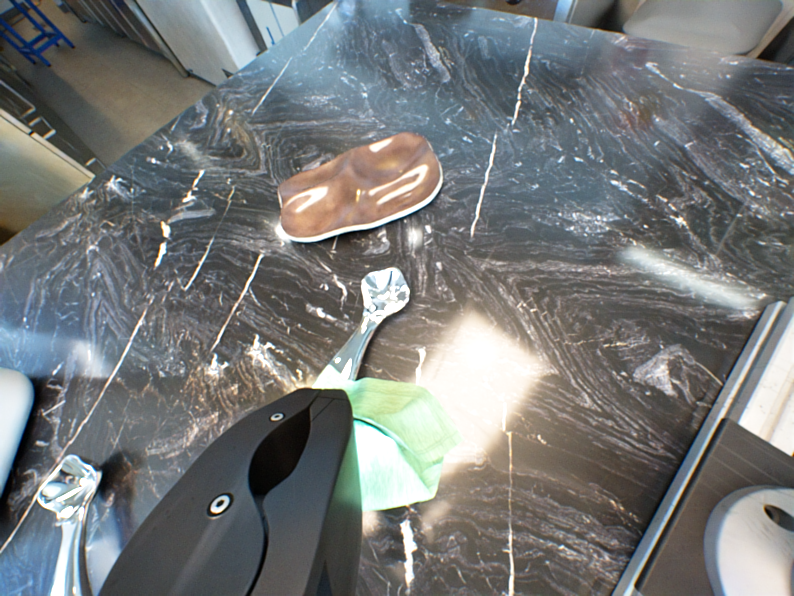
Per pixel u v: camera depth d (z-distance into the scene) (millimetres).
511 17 492
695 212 293
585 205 318
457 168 373
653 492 211
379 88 475
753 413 196
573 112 378
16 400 312
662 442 222
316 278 341
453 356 276
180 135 522
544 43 447
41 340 377
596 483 218
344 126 450
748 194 291
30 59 3123
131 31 2401
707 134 328
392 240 344
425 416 252
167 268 390
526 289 290
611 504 212
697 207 294
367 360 289
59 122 1858
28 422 329
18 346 379
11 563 269
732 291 257
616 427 231
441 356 278
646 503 209
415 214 354
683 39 744
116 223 450
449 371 271
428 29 522
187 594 73
